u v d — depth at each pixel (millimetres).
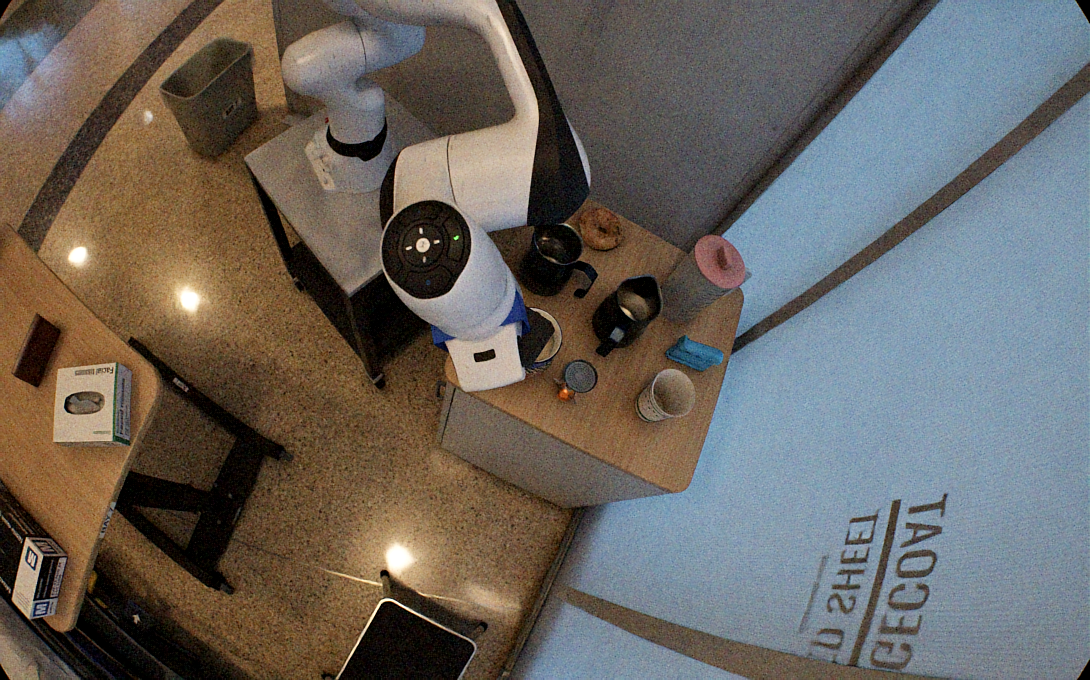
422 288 344
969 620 219
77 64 1564
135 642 757
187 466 1213
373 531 1316
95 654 507
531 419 770
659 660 622
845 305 639
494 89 1357
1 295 487
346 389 1445
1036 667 135
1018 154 321
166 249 1421
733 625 523
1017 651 158
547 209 403
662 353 867
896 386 462
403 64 1371
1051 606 151
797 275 836
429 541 1347
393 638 1023
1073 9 198
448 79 1377
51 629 483
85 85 1537
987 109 383
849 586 382
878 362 513
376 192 952
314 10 1233
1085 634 111
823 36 792
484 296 381
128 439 513
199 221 1493
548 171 379
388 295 1247
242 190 1580
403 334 1340
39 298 521
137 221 1417
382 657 995
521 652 1205
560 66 1198
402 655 1010
